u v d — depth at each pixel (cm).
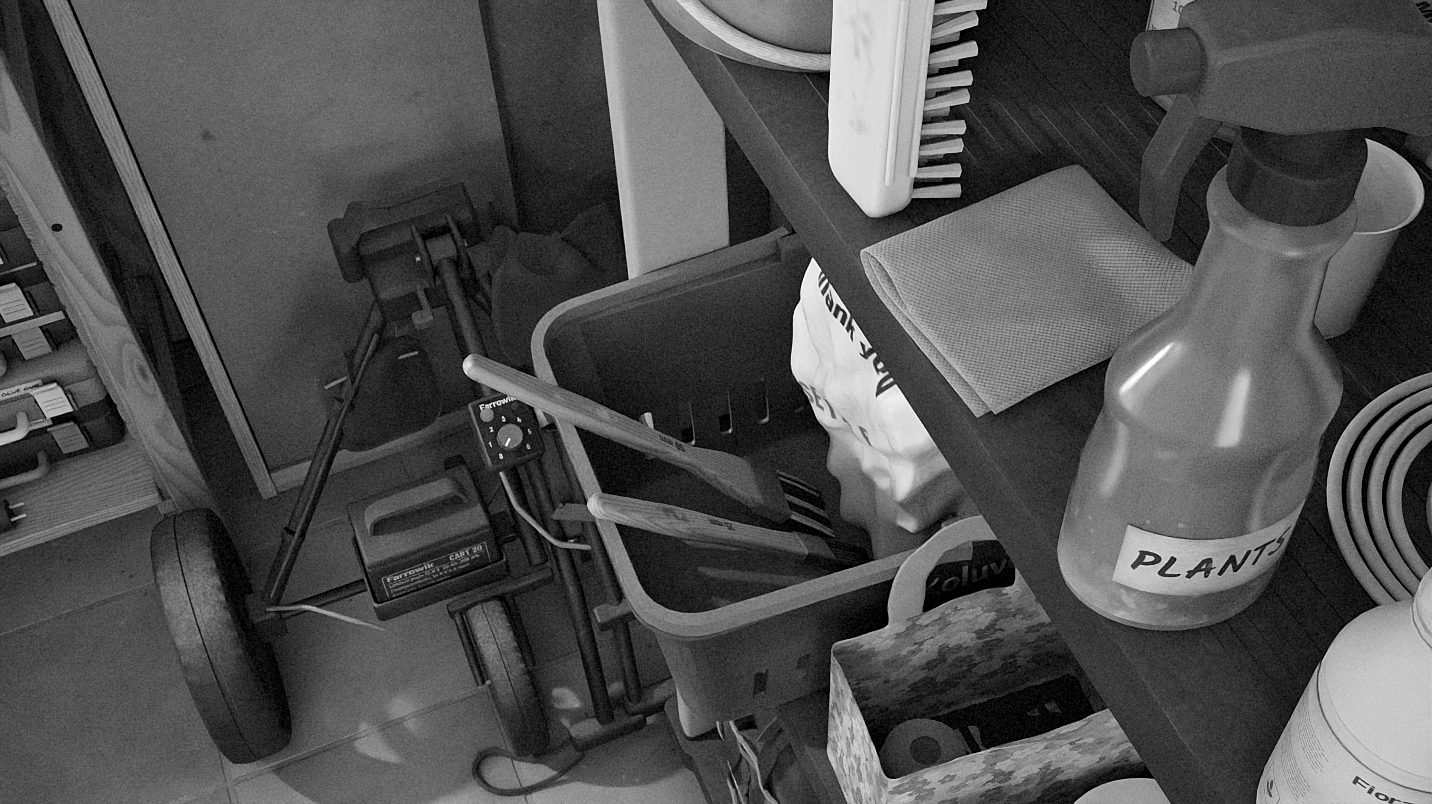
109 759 184.9
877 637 104.5
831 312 104.8
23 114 141.2
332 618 196.7
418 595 174.5
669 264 118.4
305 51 163.0
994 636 109.8
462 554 173.5
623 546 101.7
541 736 173.7
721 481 117.3
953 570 107.3
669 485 130.3
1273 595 57.5
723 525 110.6
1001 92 76.6
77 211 152.9
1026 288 67.1
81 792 182.3
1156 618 55.7
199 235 174.5
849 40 65.6
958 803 102.7
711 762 174.3
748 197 208.0
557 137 187.5
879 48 63.4
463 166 182.5
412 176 180.6
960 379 64.5
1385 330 65.7
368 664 192.2
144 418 173.7
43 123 159.1
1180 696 54.9
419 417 176.7
